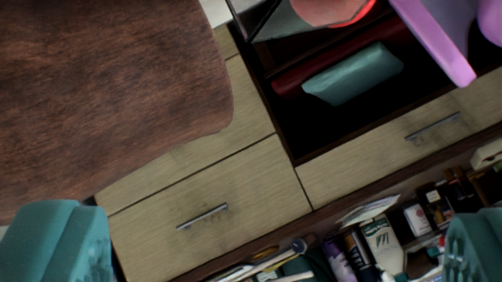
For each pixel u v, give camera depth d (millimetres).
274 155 1921
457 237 110
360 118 2315
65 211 107
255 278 2339
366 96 2321
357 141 1880
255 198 1916
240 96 1964
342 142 1907
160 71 429
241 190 1927
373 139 1872
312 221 1861
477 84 1835
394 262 2140
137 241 1969
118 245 1979
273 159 1920
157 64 428
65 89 409
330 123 2333
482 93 1829
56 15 419
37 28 411
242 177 1932
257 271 2056
